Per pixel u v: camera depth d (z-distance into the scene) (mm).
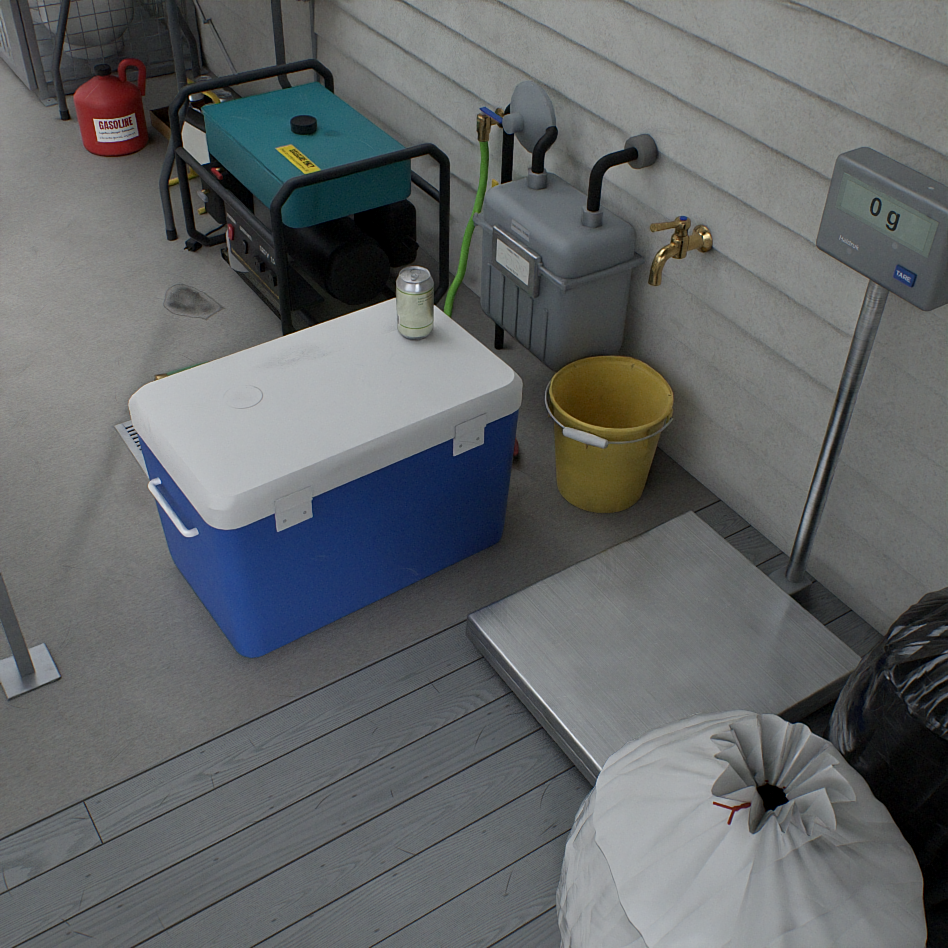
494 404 1974
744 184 1984
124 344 2722
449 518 2094
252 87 3693
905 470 1903
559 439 2251
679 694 1874
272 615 1959
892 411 1879
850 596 2128
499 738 1898
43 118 3649
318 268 2705
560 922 1464
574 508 2326
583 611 2007
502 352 2734
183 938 1627
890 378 1864
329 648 2034
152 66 3896
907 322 1794
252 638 1970
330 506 1882
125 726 1898
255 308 2852
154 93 3814
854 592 2116
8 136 3546
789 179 1898
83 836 1744
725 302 2131
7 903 1660
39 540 2221
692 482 2394
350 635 2058
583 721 1829
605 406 2375
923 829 1478
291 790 1814
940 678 1455
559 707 1849
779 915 1185
